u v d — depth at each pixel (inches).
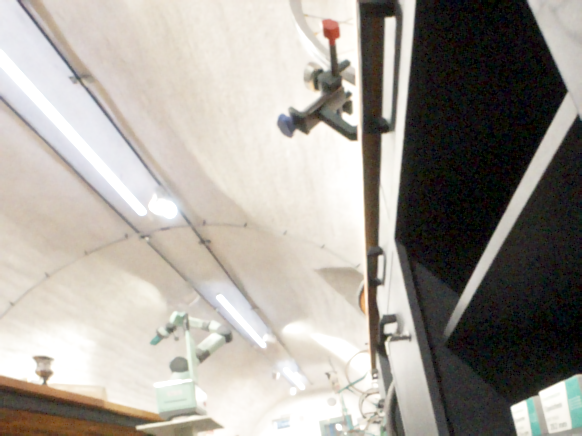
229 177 87.82
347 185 79.07
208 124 70.18
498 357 22.27
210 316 168.88
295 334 220.63
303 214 99.85
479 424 21.50
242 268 137.75
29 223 78.13
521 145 17.02
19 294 89.86
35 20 44.62
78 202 81.37
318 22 44.38
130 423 58.57
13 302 89.76
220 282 144.45
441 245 22.39
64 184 75.10
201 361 69.00
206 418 60.92
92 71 55.07
